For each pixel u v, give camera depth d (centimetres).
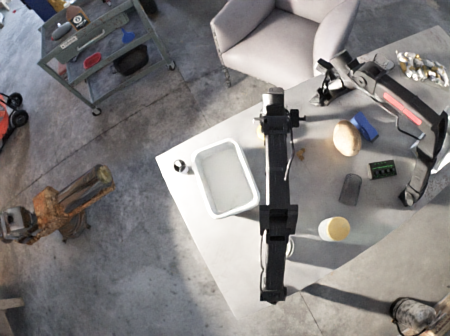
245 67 158.9
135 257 177.4
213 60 208.4
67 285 177.8
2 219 140.5
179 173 99.2
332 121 96.6
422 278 146.0
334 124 96.3
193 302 165.1
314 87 101.0
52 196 154.0
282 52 146.7
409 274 148.9
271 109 71.8
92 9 139.3
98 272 177.8
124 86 197.1
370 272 154.5
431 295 140.9
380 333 141.1
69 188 153.0
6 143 224.5
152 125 200.6
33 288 180.5
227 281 87.6
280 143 64.9
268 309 158.1
